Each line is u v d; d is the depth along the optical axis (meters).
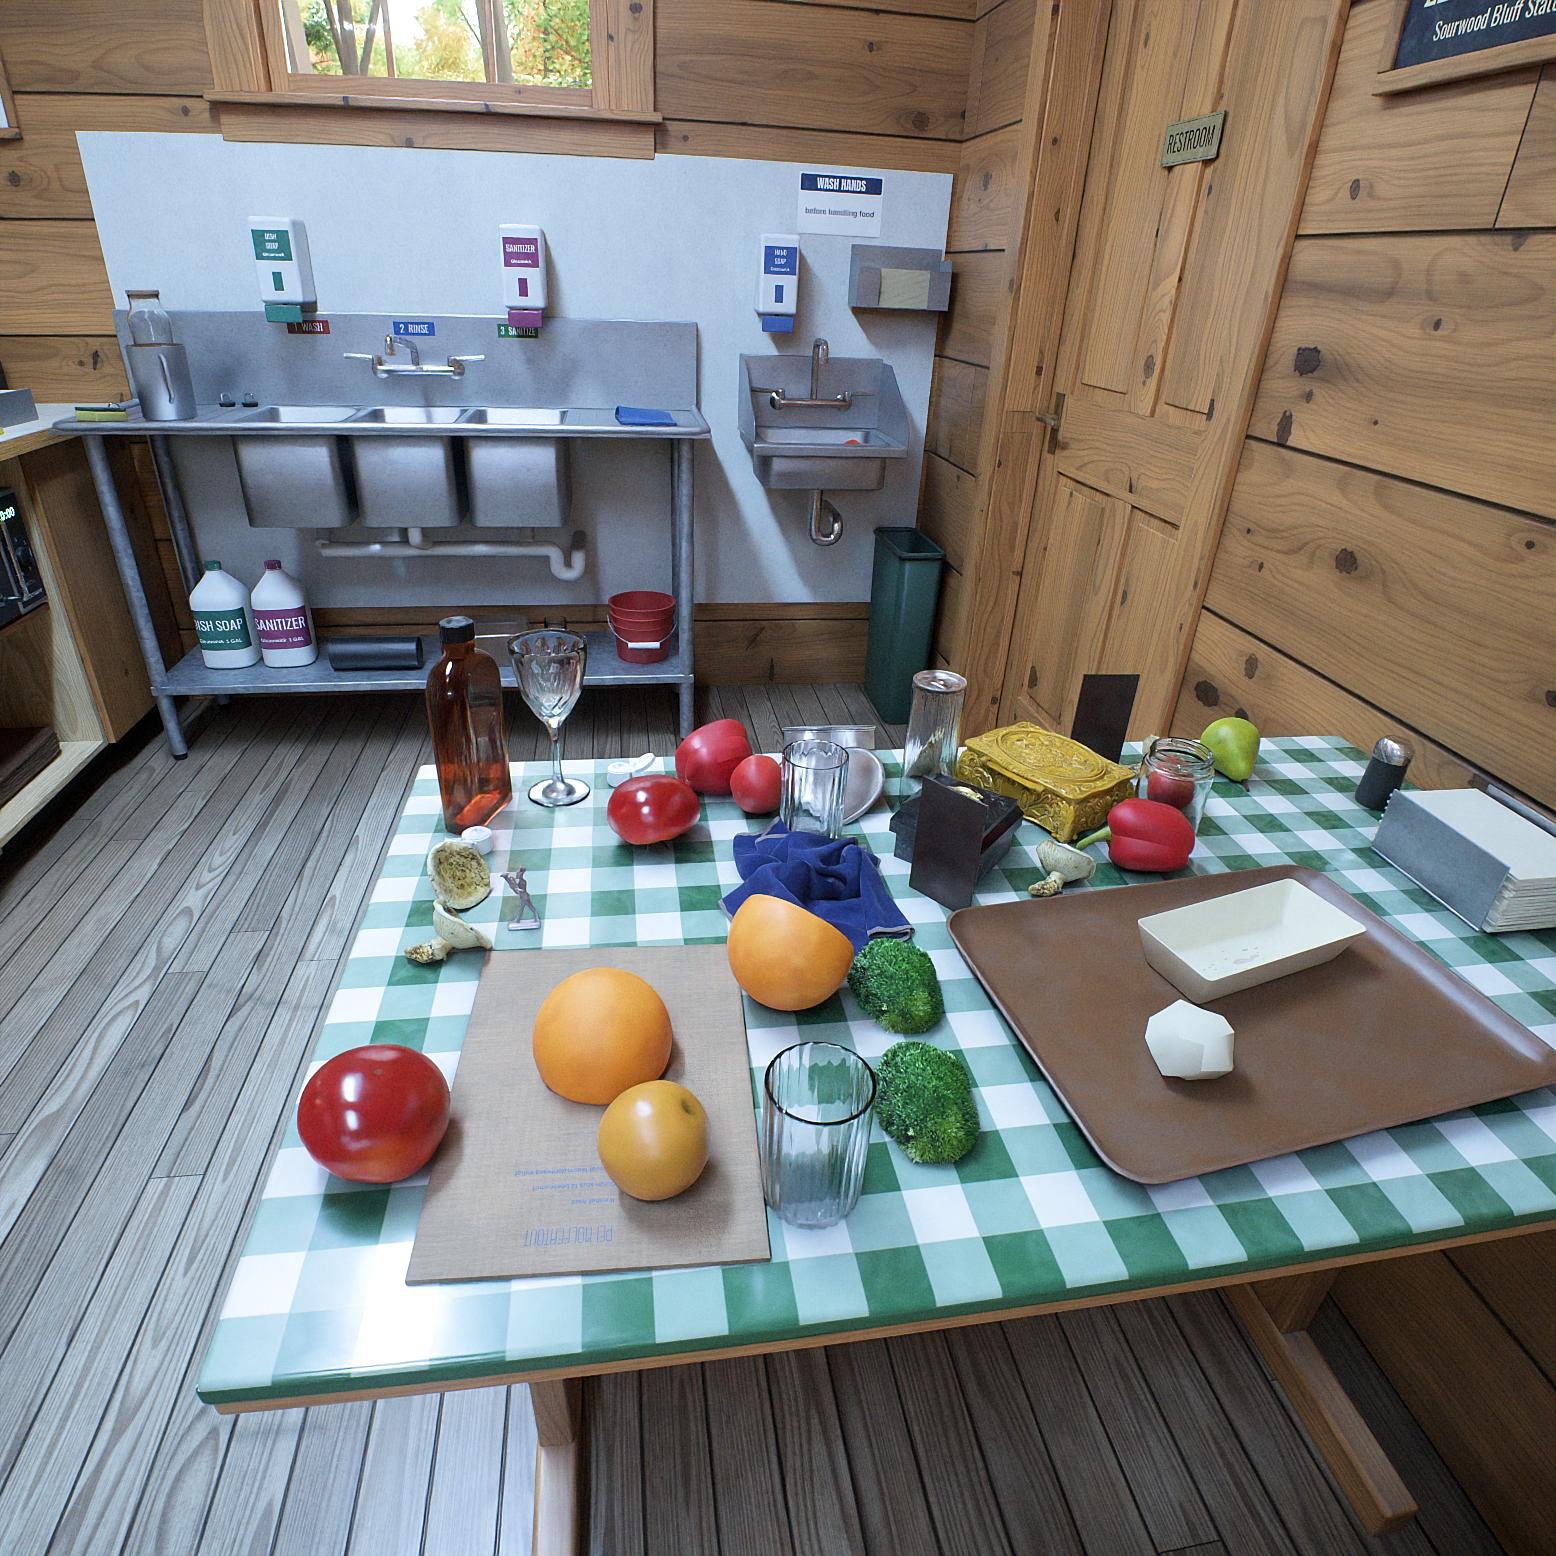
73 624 2.280
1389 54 1.096
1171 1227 0.575
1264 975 0.764
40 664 2.295
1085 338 2.171
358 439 2.275
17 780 2.152
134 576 2.332
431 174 2.371
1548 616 0.966
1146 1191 0.599
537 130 2.359
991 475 2.431
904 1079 0.636
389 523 2.383
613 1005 0.633
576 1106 0.636
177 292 2.403
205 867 2.135
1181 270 1.775
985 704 2.751
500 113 2.305
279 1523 1.015
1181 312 1.793
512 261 2.387
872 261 2.634
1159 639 1.676
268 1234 0.543
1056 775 0.982
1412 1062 0.704
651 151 2.421
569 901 0.850
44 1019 1.683
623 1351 0.500
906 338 2.753
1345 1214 0.587
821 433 2.775
